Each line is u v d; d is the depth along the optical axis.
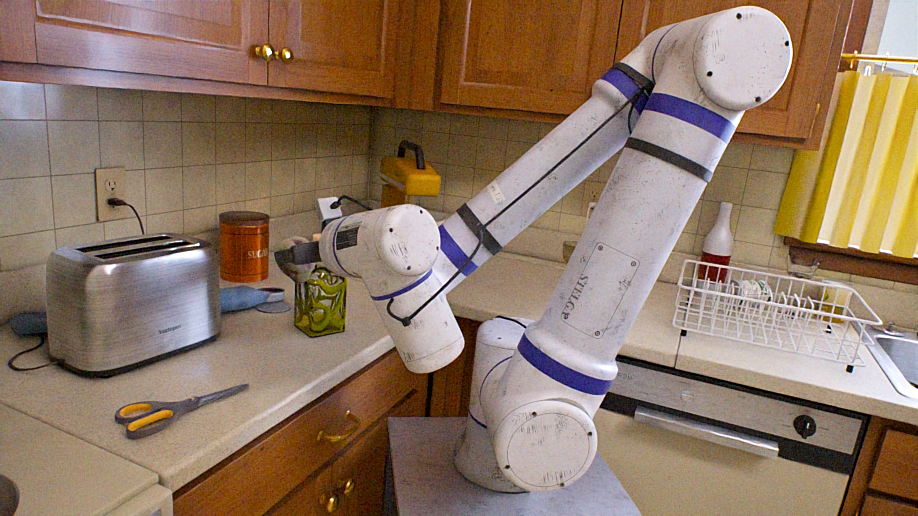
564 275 0.913
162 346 1.027
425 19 1.718
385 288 0.839
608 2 1.512
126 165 1.313
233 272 1.486
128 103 1.289
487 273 1.794
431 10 1.705
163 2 0.968
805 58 1.367
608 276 0.856
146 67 0.961
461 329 1.556
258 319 1.269
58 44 0.827
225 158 1.578
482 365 1.080
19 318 1.065
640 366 1.369
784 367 1.282
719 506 1.363
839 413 1.221
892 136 1.565
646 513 1.438
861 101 1.595
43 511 0.652
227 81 1.124
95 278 0.917
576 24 1.555
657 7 1.474
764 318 1.614
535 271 1.869
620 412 1.411
